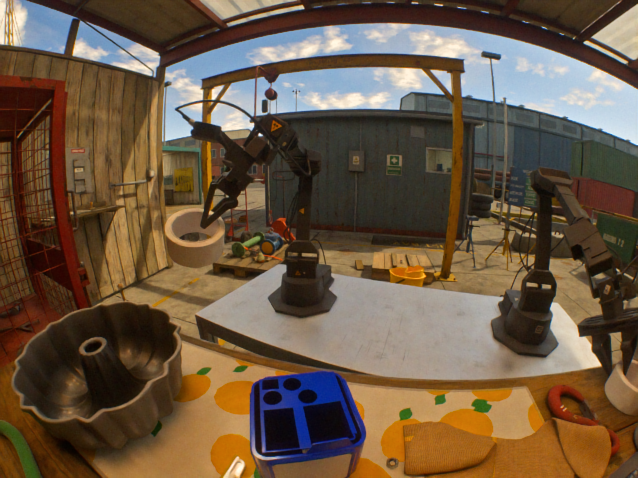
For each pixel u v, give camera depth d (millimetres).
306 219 751
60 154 401
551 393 223
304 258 742
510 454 169
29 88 263
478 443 186
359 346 556
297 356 534
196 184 10000
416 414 266
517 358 438
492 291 2415
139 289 2413
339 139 4801
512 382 284
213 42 2179
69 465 120
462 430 214
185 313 2051
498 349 484
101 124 1805
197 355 376
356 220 5139
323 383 233
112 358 237
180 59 2325
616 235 2117
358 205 5051
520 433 193
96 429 136
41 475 85
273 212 5540
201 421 249
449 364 466
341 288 862
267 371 357
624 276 1997
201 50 2215
